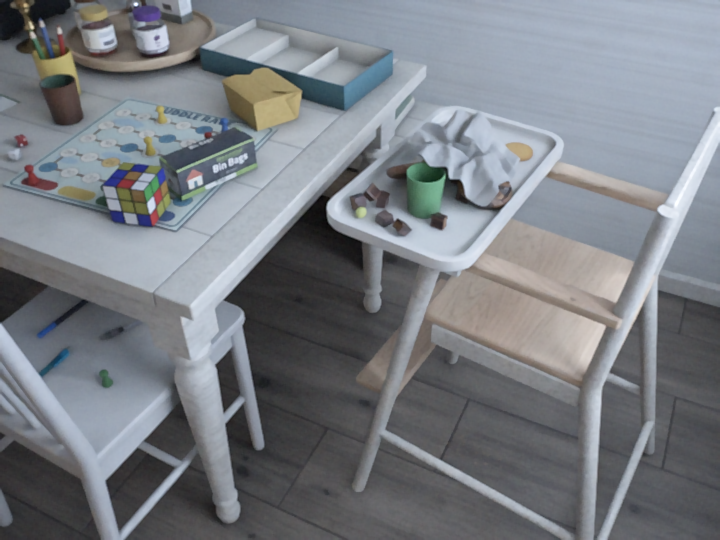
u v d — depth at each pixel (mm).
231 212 1175
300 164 1288
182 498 1613
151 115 1424
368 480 1648
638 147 1926
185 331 1118
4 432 1282
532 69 1928
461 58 2002
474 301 1274
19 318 1416
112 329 1392
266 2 2180
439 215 1154
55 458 1221
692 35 1699
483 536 1541
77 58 1562
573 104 1936
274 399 1832
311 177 1255
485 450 1711
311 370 1907
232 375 1894
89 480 1173
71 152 1315
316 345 1978
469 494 1619
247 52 1585
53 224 1150
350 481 1646
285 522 1567
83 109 1452
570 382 1151
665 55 1754
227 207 1186
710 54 1706
